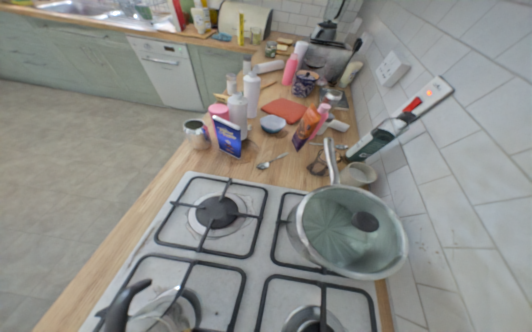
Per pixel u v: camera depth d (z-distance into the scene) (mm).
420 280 307
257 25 1226
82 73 1655
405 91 498
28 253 1000
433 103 381
